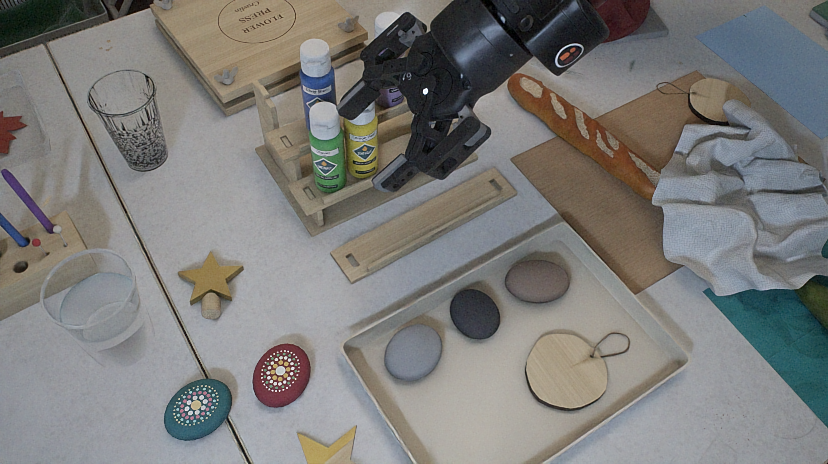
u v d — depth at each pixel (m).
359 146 0.712
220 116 0.853
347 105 0.634
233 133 0.838
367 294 0.718
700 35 0.966
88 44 0.920
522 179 0.810
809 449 0.638
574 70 0.917
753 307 0.722
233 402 0.649
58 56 0.906
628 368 0.675
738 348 0.695
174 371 0.664
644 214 0.782
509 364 0.674
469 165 0.820
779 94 0.904
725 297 0.728
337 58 0.895
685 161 0.823
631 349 0.687
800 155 0.845
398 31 0.611
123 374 0.661
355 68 0.907
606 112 0.876
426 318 0.700
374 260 0.734
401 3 0.985
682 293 0.729
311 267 0.734
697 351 0.692
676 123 0.863
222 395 0.634
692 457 0.632
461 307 0.690
